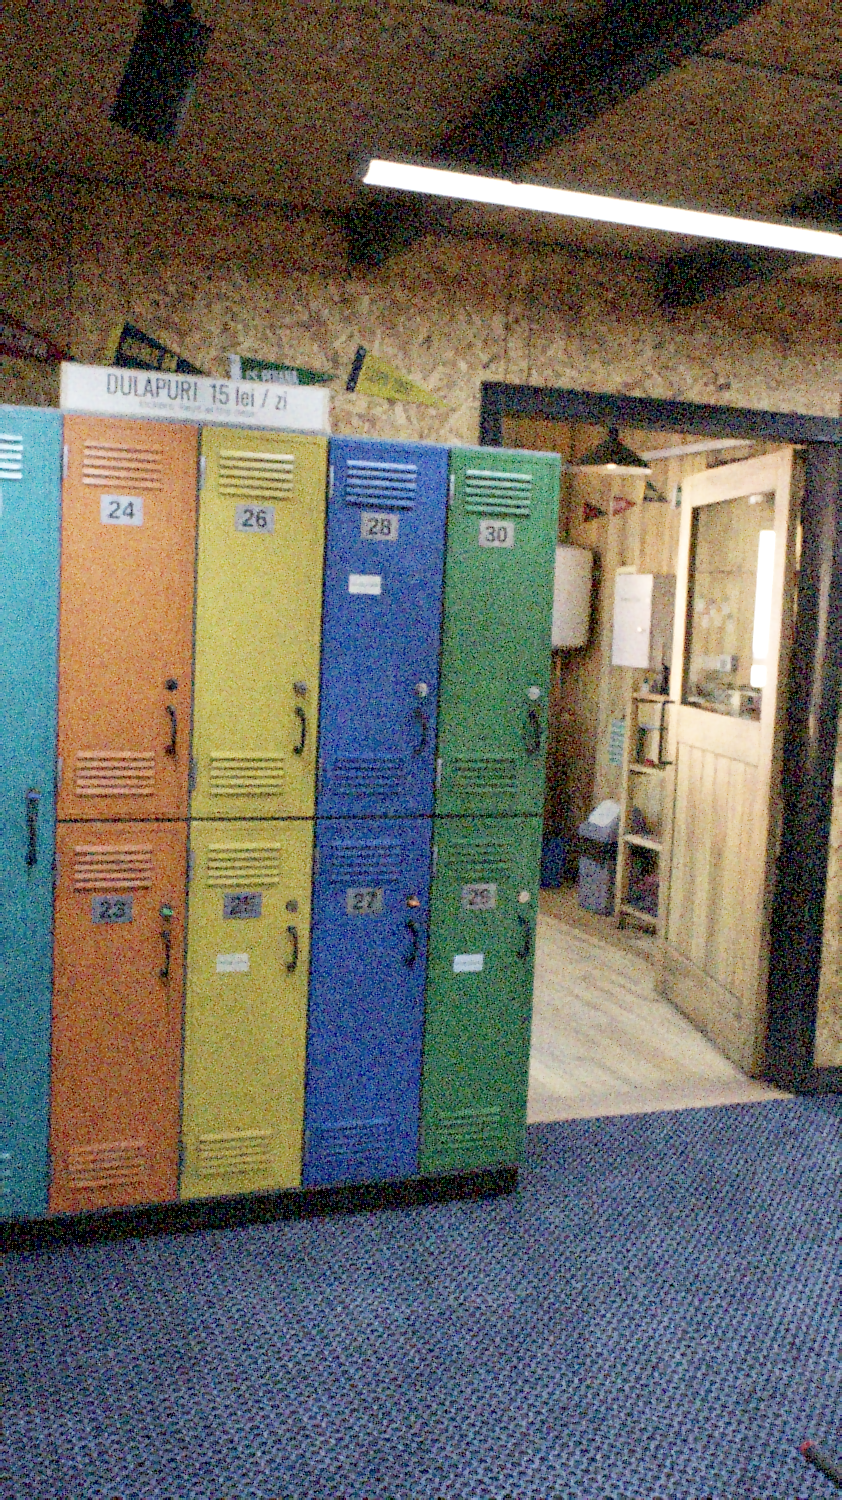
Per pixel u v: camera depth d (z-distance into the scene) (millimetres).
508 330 3978
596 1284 3245
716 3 2189
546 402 4034
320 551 3317
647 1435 2646
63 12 2590
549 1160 3969
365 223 3685
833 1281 3314
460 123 3077
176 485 3182
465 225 3834
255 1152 3408
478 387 3964
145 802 3231
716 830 5166
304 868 3382
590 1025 5291
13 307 3508
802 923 4554
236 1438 2581
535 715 3531
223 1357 2856
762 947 4697
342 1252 3343
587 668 8026
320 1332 2981
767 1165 3997
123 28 2650
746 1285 3264
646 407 4148
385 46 2689
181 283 3647
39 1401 2674
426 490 3394
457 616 3456
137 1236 3387
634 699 6839
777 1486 2516
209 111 3059
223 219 3667
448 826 3505
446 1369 2852
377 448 3338
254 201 3687
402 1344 2943
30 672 3112
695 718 5404
